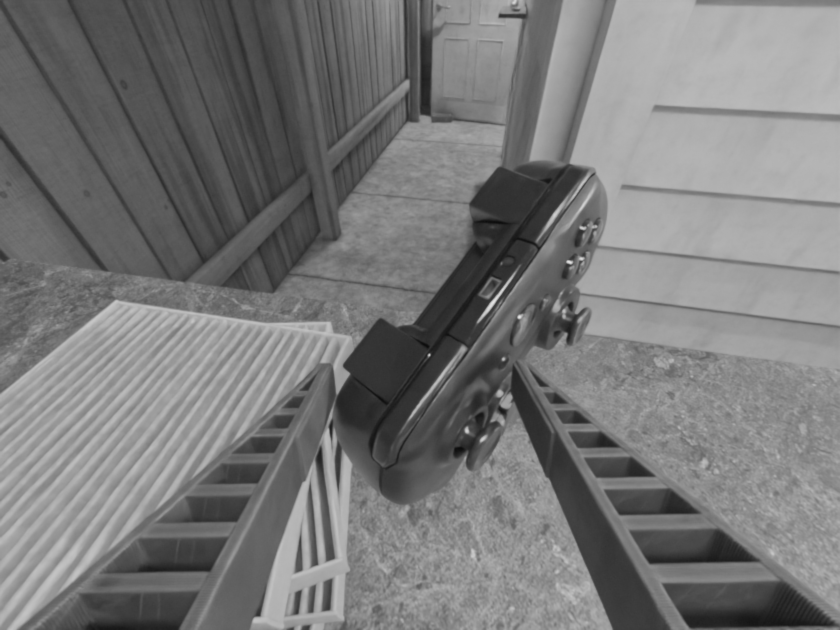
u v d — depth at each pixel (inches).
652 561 2.60
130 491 7.35
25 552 6.52
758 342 28.50
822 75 17.30
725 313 27.60
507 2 122.80
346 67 88.09
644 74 16.06
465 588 10.38
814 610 2.01
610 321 30.10
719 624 2.30
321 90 78.35
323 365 4.83
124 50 37.00
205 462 7.55
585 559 2.90
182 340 10.06
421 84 163.93
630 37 15.32
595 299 29.14
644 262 26.01
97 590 2.14
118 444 7.83
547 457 3.62
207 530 2.51
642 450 13.40
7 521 6.78
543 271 4.65
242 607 2.42
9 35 28.30
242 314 18.71
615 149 18.33
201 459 7.84
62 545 6.50
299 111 65.70
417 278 73.97
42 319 18.42
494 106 144.96
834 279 24.08
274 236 68.24
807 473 12.79
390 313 18.78
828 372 16.04
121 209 38.89
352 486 12.44
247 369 9.64
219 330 10.38
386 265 77.25
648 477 2.91
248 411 8.77
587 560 2.86
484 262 4.78
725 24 16.93
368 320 18.40
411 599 10.19
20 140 29.84
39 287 20.29
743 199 21.93
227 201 54.72
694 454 13.29
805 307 25.60
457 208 96.10
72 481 7.26
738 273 25.12
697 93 18.64
